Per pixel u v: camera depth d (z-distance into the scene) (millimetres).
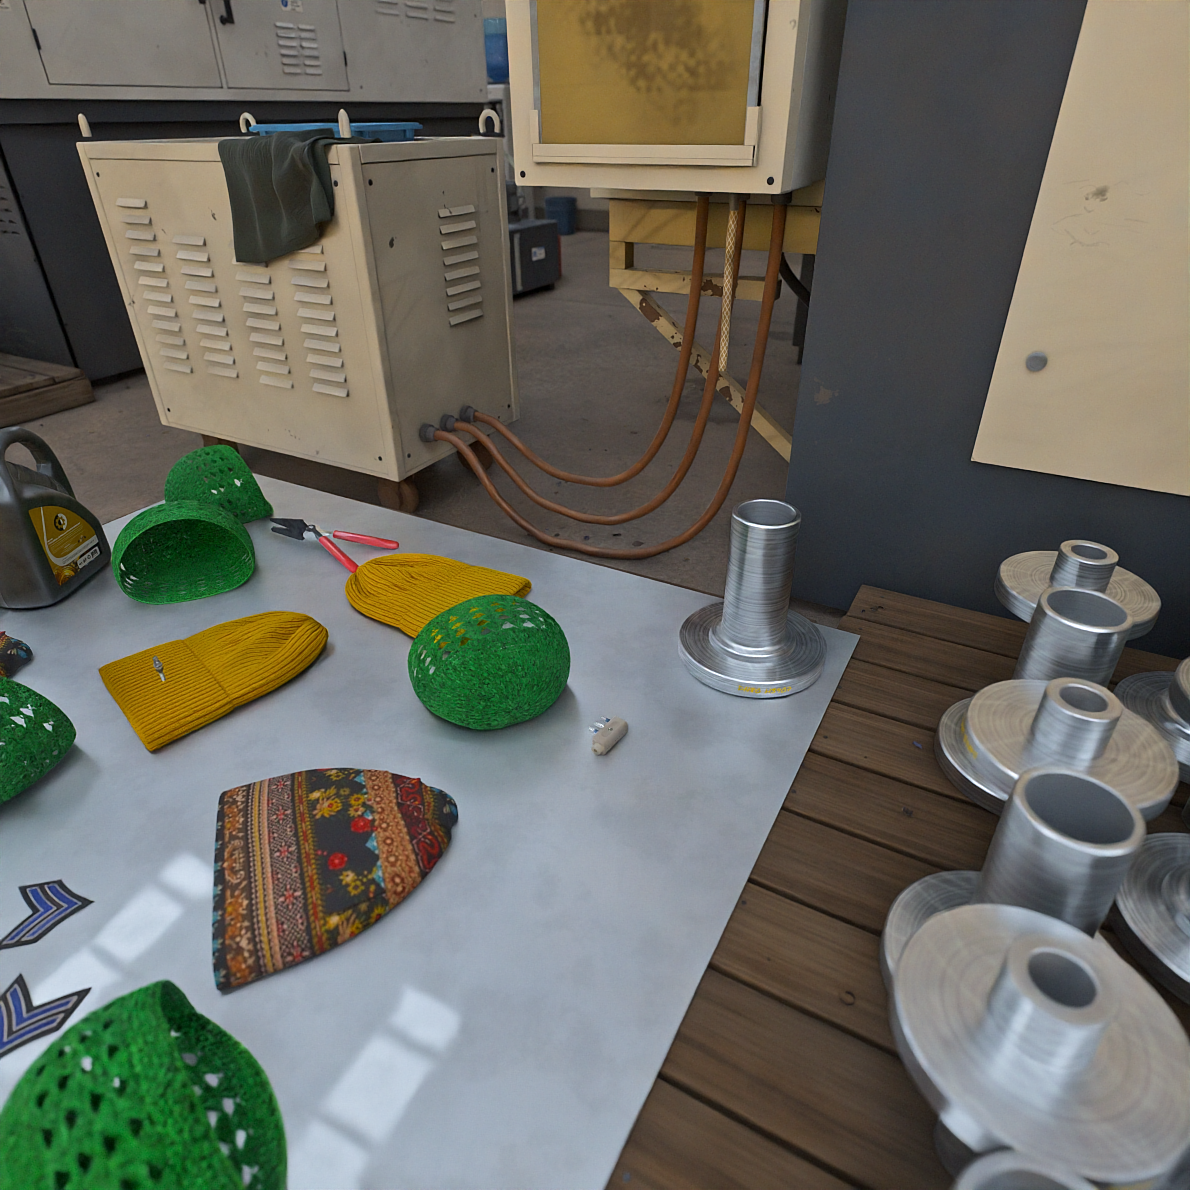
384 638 1192
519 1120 619
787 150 1049
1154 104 904
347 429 1673
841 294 1170
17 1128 511
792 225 1354
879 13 996
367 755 974
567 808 897
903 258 1109
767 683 1045
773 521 1072
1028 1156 396
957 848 847
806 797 912
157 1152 498
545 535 1678
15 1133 509
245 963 717
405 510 1796
